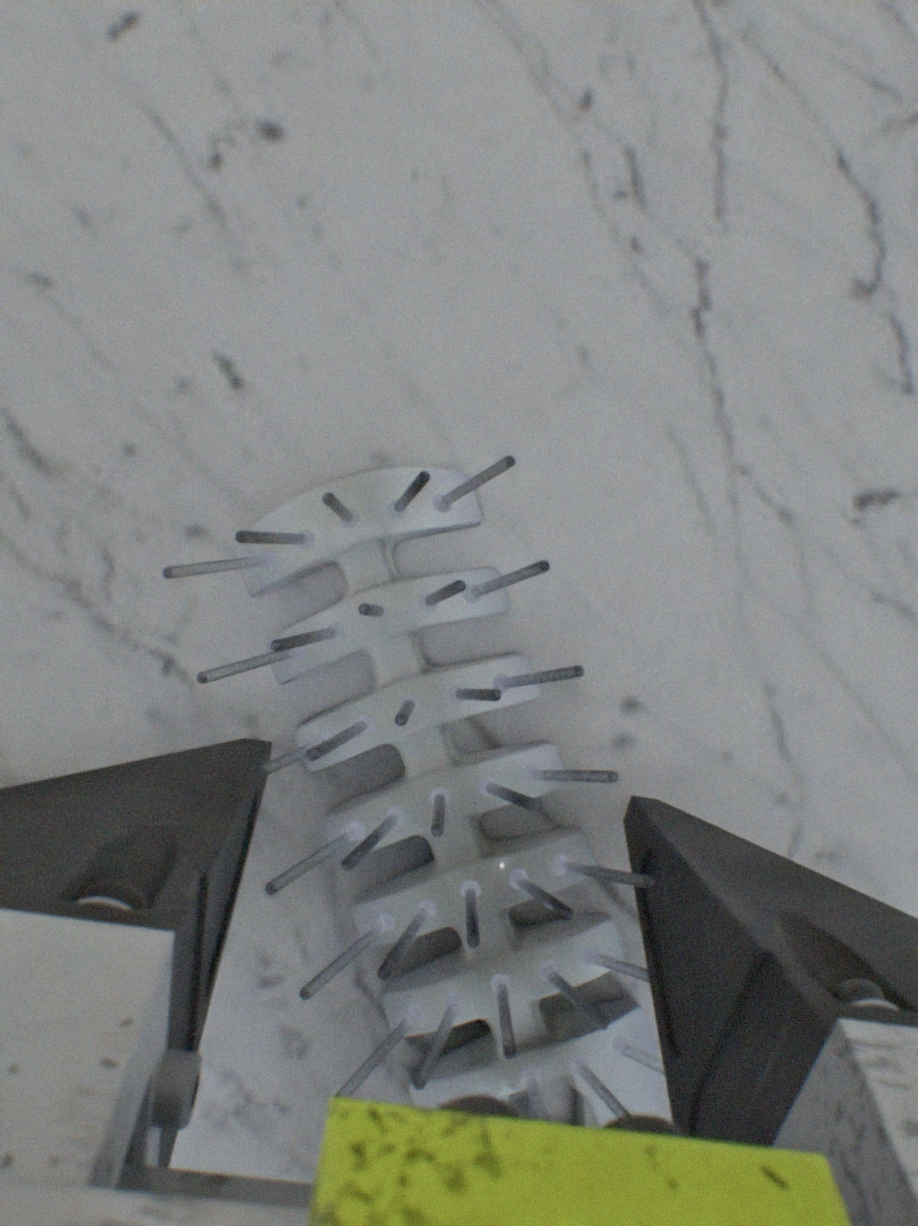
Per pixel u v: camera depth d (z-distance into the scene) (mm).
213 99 148
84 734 148
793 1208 50
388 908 140
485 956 138
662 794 149
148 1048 70
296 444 148
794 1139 82
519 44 148
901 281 148
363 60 148
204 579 148
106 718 148
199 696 148
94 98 148
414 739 138
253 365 148
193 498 148
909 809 149
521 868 138
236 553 146
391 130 148
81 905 78
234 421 148
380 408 148
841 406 148
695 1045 105
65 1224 53
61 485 148
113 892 81
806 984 87
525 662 145
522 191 148
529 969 137
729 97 148
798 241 148
